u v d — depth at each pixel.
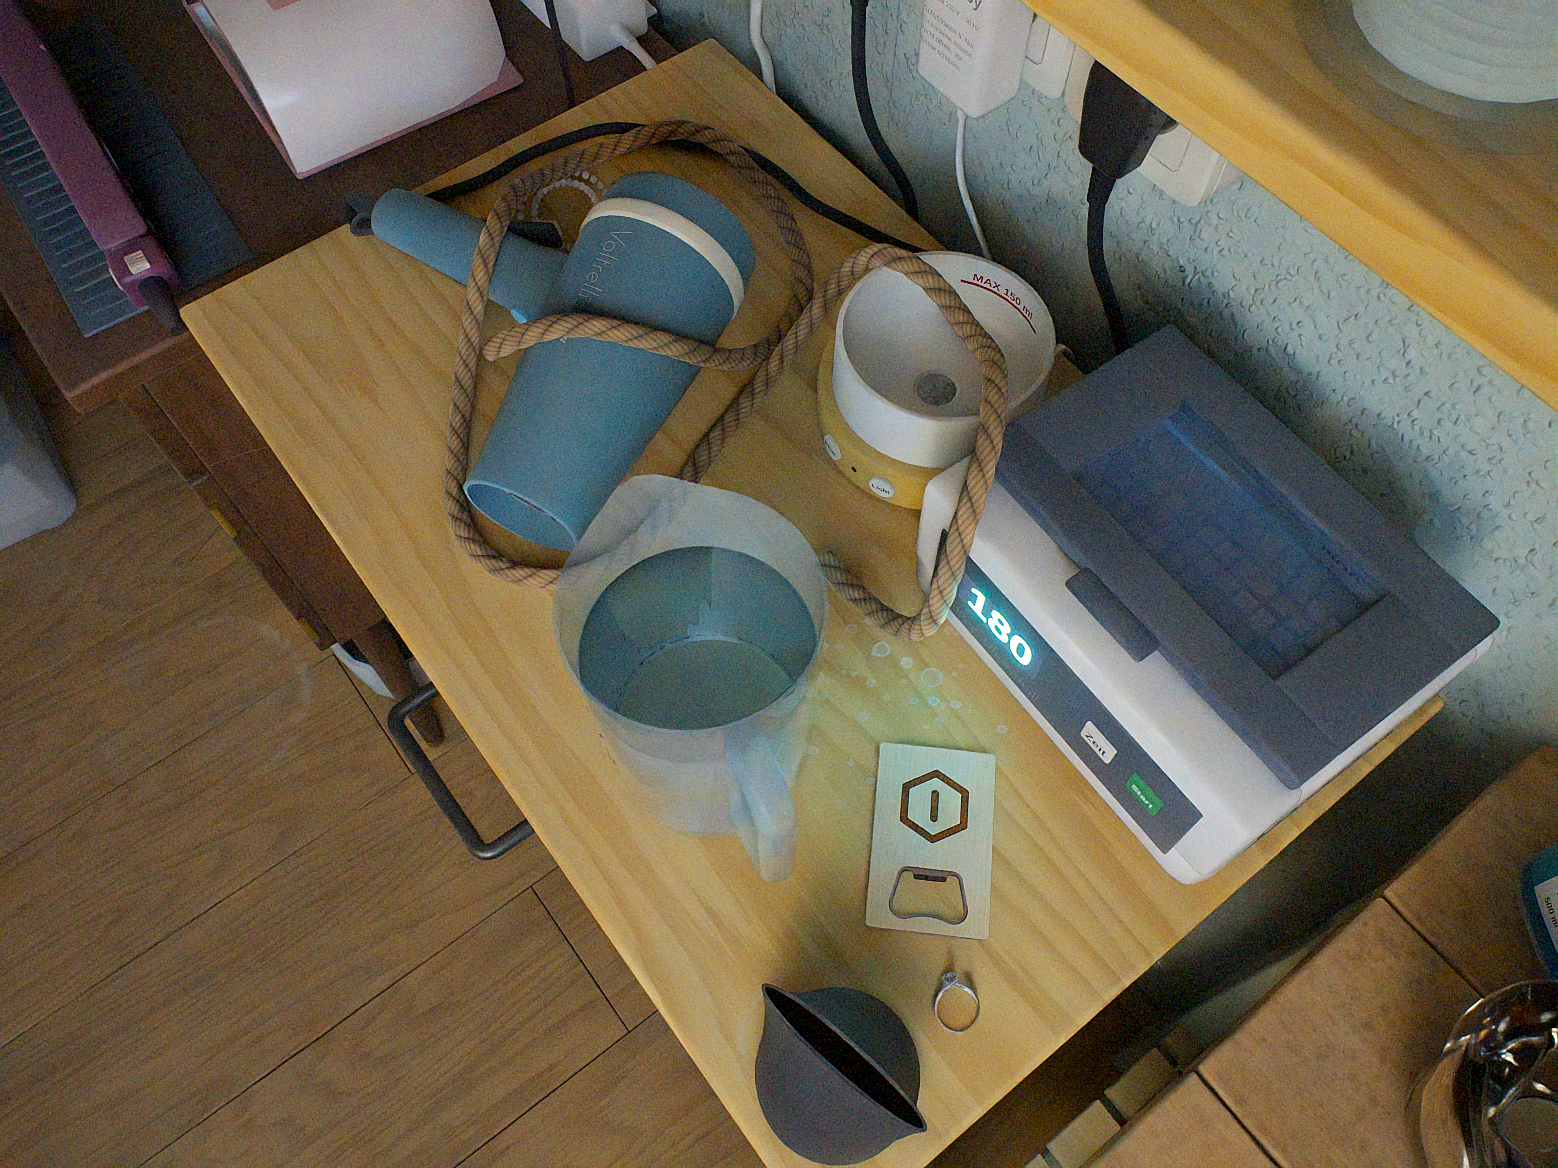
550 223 0.675
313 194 0.800
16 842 1.375
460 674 0.596
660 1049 1.270
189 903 1.342
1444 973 0.529
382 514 0.639
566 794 0.567
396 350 0.689
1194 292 0.612
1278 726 0.465
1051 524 0.508
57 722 1.442
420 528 0.635
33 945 1.322
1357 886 0.796
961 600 0.561
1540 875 0.524
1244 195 0.551
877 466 0.610
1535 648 0.560
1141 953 0.533
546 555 0.627
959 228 0.749
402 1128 1.236
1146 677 0.487
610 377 0.592
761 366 0.683
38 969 1.310
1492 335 0.252
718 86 0.789
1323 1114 0.503
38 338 0.745
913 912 0.542
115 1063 1.265
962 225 0.745
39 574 1.535
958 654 0.600
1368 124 0.263
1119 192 0.616
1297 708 0.469
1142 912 0.541
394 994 1.297
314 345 0.691
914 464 0.608
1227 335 0.610
